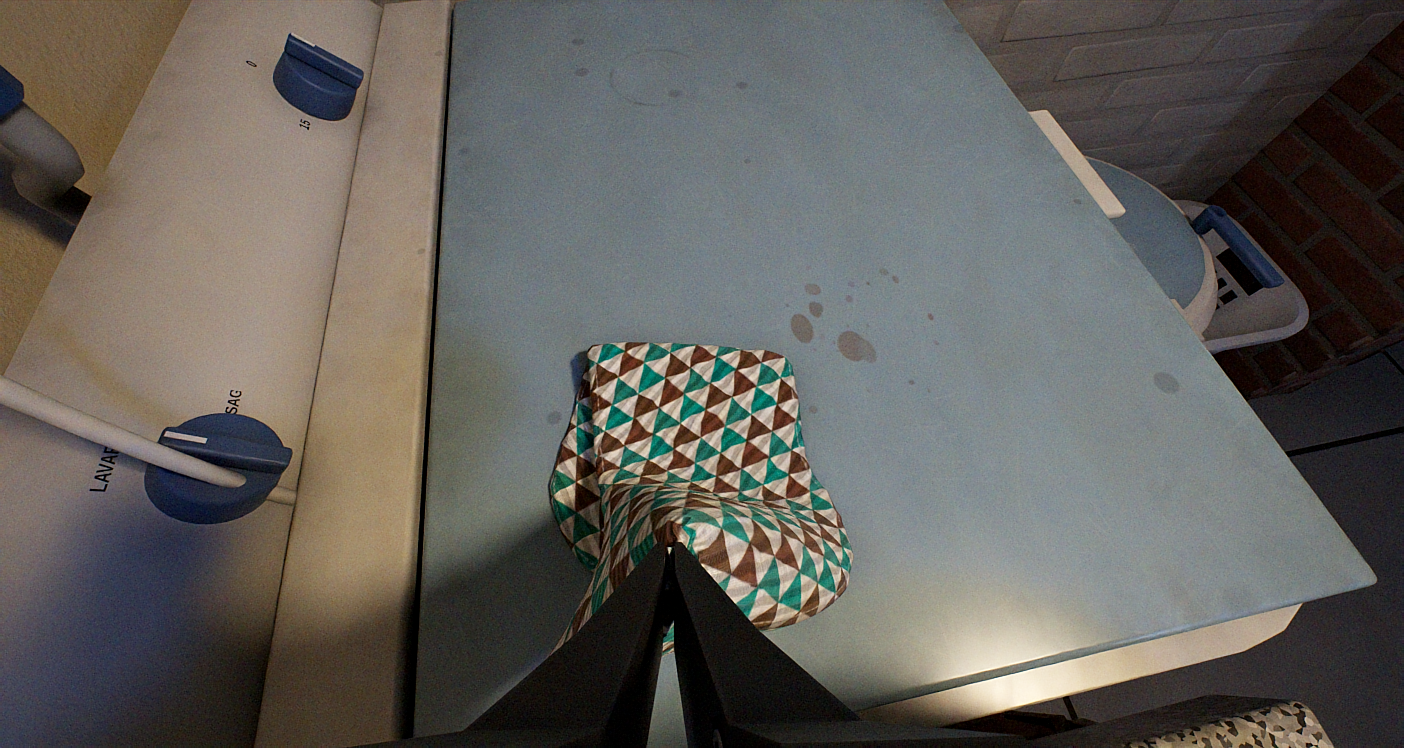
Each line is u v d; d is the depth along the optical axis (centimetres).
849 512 22.9
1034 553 22.1
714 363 24.8
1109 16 75.9
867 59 38.7
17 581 17.6
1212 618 20.9
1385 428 117.7
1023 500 23.1
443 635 20.5
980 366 26.4
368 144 34.1
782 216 31.2
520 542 22.2
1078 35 77.9
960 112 35.9
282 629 20.5
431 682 19.7
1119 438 24.5
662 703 19.4
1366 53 91.6
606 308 28.0
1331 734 90.1
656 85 37.1
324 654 20.1
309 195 30.8
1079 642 20.5
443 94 37.1
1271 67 90.2
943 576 21.6
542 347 26.8
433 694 19.5
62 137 22.7
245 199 28.0
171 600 19.4
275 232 28.4
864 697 19.6
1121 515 22.8
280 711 19.2
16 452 19.8
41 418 15.5
